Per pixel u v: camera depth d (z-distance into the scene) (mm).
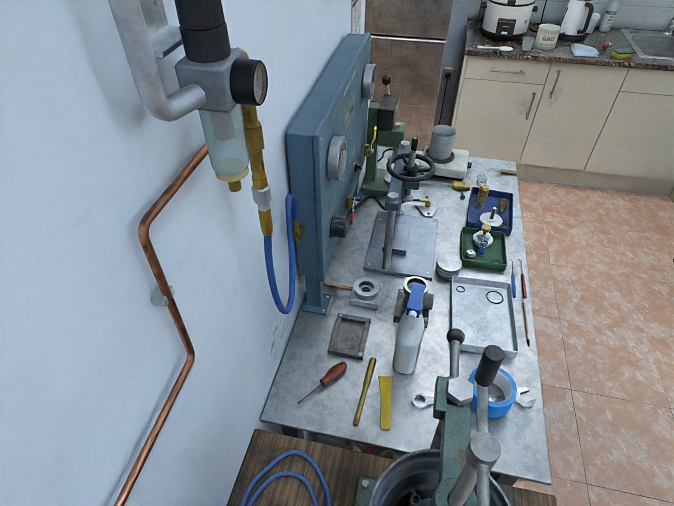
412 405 997
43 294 345
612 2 2655
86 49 351
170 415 578
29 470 358
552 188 3048
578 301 2325
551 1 2797
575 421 1858
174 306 505
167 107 374
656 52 2754
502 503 559
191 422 644
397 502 624
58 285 359
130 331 465
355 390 1024
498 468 899
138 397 498
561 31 2650
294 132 831
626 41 2637
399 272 1275
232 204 670
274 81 765
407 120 2895
